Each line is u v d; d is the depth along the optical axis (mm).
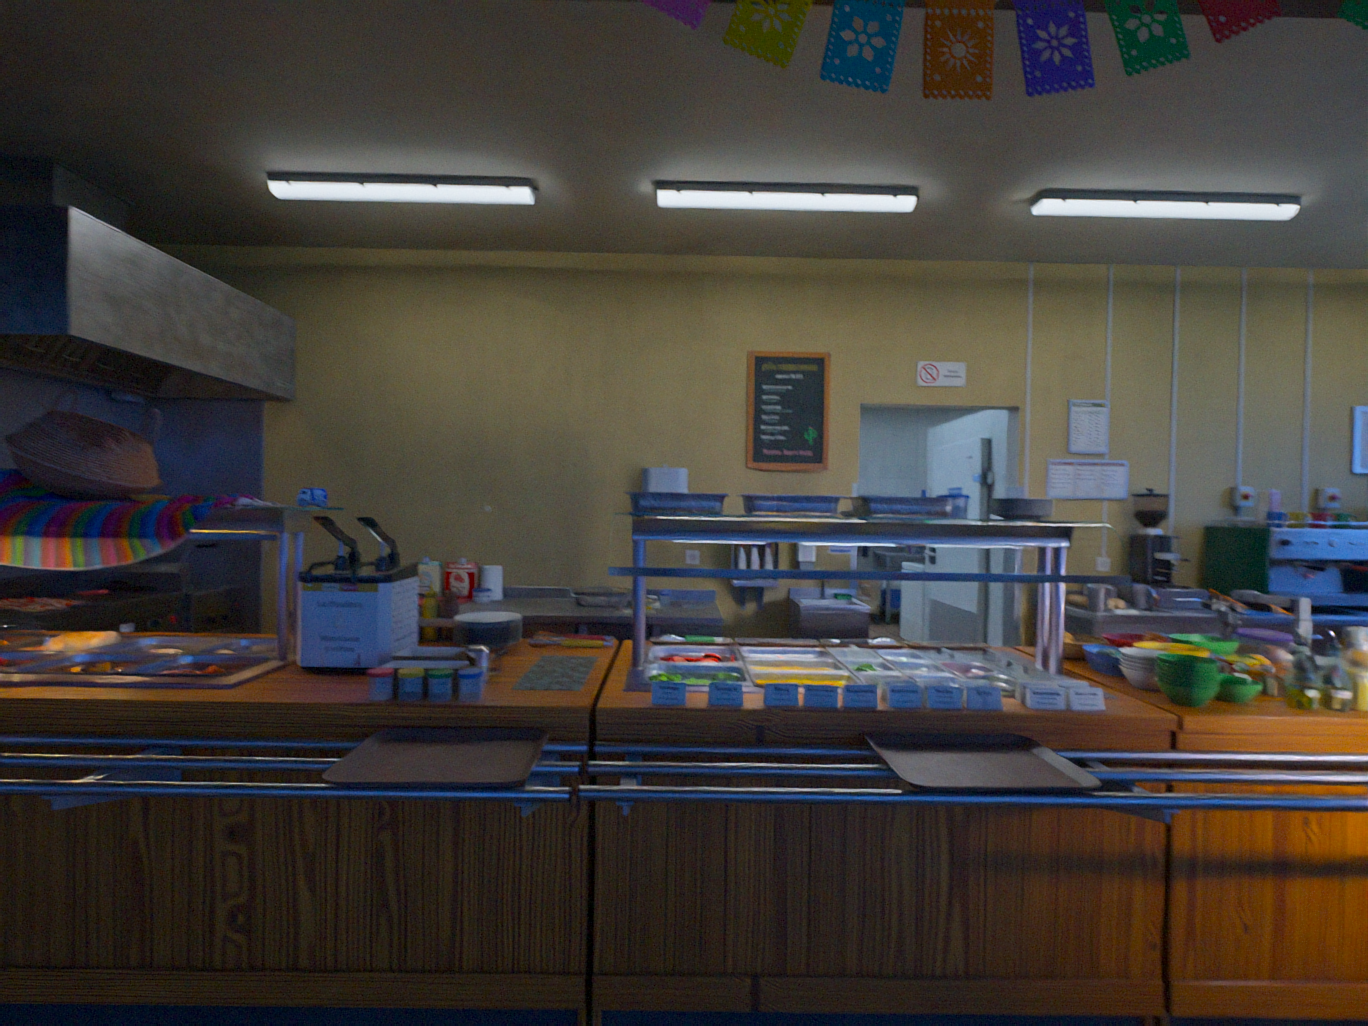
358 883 1716
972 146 2831
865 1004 1719
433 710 1682
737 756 1721
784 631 4116
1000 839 1729
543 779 1495
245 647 2364
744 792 1383
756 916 1726
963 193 3245
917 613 6874
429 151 2948
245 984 1704
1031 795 1389
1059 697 1738
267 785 1368
